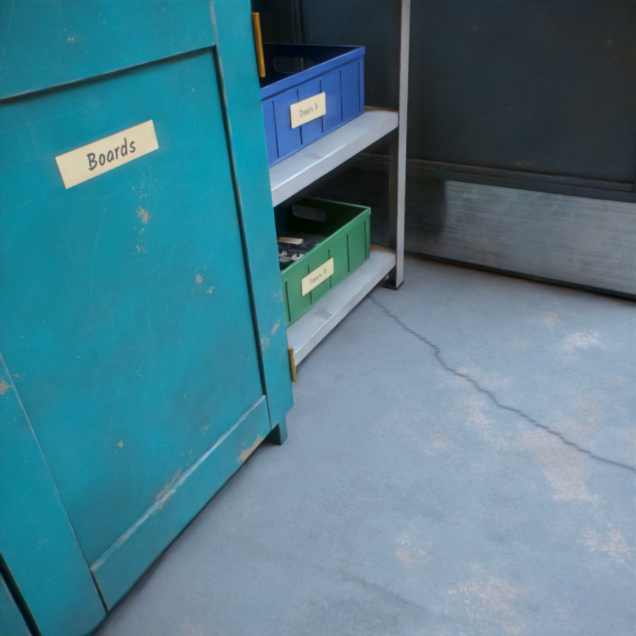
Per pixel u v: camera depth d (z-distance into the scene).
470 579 0.777
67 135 0.504
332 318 1.146
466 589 0.766
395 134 1.243
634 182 1.192
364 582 0.780
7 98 0.451
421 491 0.897
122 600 0.781
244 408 0.834
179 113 0.604
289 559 0.814
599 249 1.274
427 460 0.947
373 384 1.111
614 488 0.887
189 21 0.583
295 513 0.876
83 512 0.619
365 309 1.332
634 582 0.766
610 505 0.862
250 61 0.670
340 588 0.775
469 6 1.194
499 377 1.109
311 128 1.035
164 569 0.814
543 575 0.778
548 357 1.151
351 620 0.740
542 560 0.795
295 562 0.809
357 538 0.835
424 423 1.017
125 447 0.648
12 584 0.561
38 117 0.480
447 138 1.339
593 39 1.116
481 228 1.385
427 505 0.875
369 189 1.489
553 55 1.160
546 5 1.128
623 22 1.083
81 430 0.590
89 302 0.561
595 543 0.813
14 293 0.495
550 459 0.938
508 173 1.297
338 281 1.243
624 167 1.188
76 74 0.493
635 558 0.793
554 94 1.189
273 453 0.978
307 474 0.936
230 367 0.781
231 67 0.646
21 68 0.455
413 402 1.063
